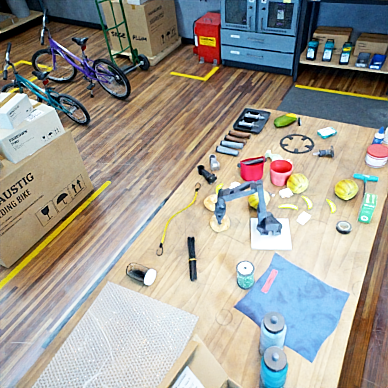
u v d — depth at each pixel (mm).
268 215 1515
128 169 3292
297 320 1275
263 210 1460
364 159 1847
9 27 5642
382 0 3326
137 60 4648
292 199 1688
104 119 3929
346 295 1328
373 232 1520
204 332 1269
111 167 3331
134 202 2979
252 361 1190
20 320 2312
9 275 2562
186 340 1255
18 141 2407
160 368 1198
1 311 2370
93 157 3460
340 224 1553
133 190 3085
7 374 2089
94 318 1341
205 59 4697
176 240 1568
